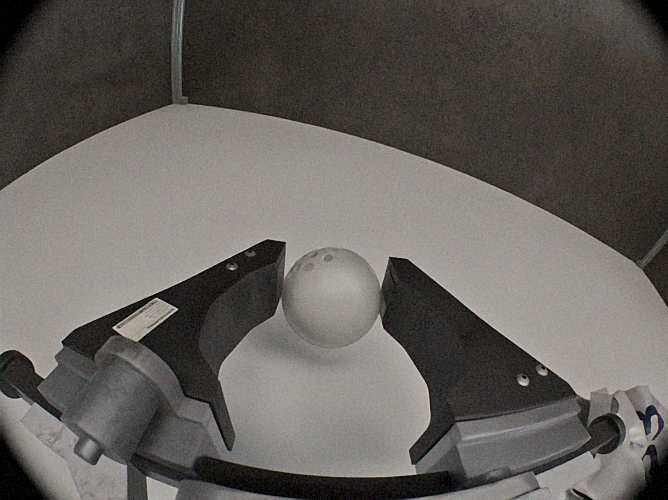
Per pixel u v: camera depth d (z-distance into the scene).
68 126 0.248
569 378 0.160
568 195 0.442
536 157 0.419
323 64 0.407
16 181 0.178
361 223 0.263
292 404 0.123
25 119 0.165
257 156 0.332
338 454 0.106
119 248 0.166
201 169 0.279
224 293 0.067
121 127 0.345
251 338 0.147
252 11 0.350
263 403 0.119
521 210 0.427
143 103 0.396
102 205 0.195
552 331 0.202
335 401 0.129
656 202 0.353
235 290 0.073
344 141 0.449
